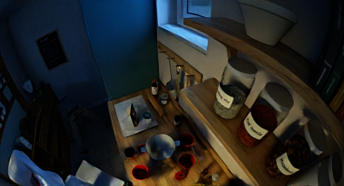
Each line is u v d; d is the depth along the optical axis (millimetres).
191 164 798
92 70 1992
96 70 2033
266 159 303
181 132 1022
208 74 660
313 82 108
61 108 1413
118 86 1241
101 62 1003
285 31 170
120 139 975
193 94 536
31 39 1046
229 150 360
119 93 1299
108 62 1037
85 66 1880
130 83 1290
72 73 1815
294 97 268
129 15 865
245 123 337
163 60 1157
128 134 992
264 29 191
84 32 1537
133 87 1339
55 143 1325
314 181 101
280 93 244
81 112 1511
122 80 1222
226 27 282
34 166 188
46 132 1199
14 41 817
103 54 969
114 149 1791
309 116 218
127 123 1071
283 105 215
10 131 642
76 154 1650
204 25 288
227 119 434
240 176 618
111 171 1525
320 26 112
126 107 1204
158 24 990
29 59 1184
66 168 1362
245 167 301
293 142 213
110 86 1195
